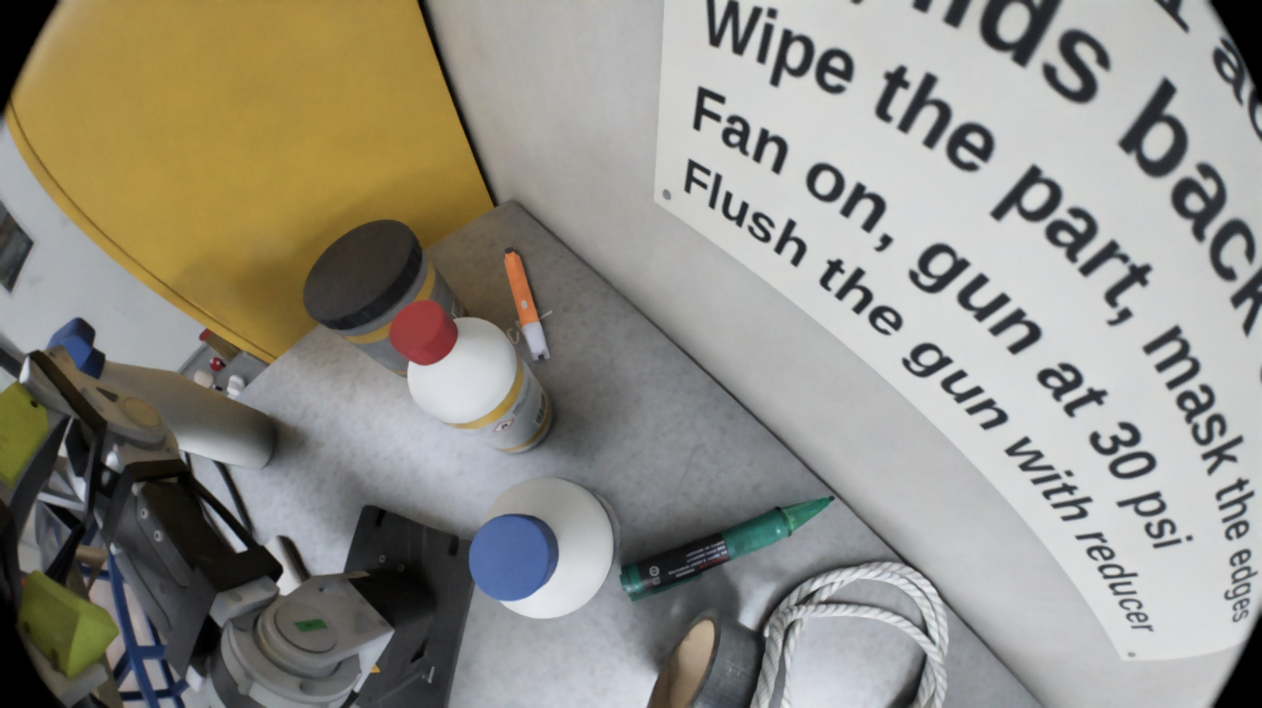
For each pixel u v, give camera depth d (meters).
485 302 0.367
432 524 0.260
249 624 0.095
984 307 0.101
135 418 0.105
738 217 0.177
